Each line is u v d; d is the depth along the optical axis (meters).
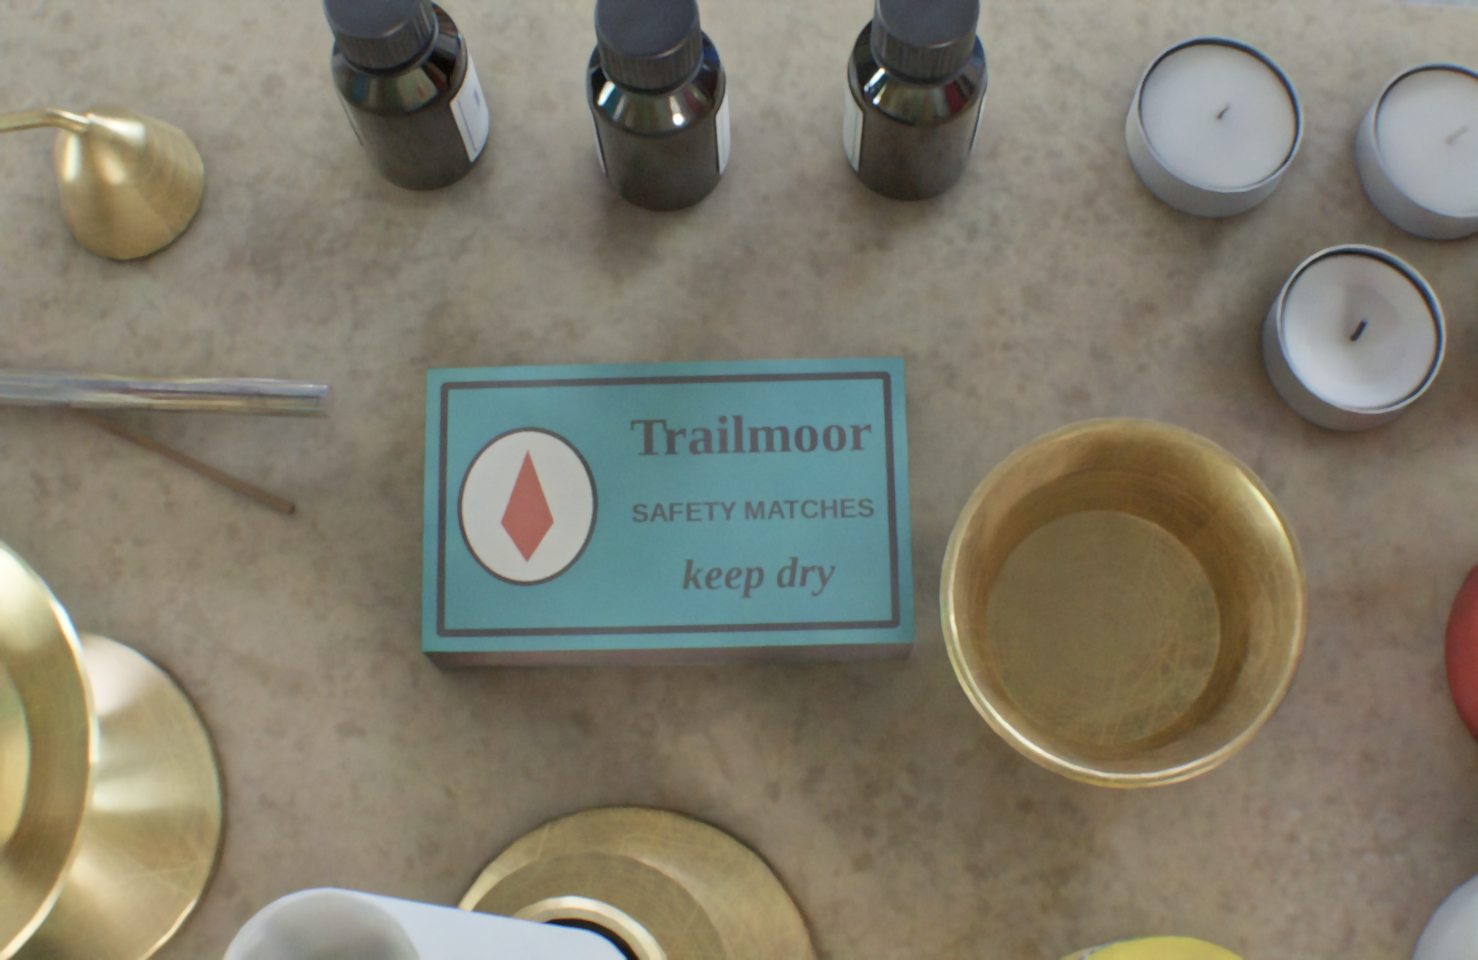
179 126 0.461
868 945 0.412
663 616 0.408
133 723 0.413
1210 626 0.425
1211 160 0.442
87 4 0.471
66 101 0.464
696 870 0.408
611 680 0.427
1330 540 0.433
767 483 0.415
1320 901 0.412
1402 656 0.426
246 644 0.429
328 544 0.435
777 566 0.410
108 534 0.436
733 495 0.414
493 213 0.454
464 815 0.419
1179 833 0.417
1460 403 0.440
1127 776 0.386
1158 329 0.445
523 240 0.453
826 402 0.419
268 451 0.441
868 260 0.450
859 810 0.419
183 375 0.433
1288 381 0.433
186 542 0.435
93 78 0.465
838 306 0.448
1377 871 0.414
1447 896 0.412
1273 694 0.390
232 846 0.418
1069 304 0.447
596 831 0.412
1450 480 0.436
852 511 0.413
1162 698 0.421
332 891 0.135
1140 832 0.417
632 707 0.425
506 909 0.325
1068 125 0.458
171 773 0.413
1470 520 0.433
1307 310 0.435
